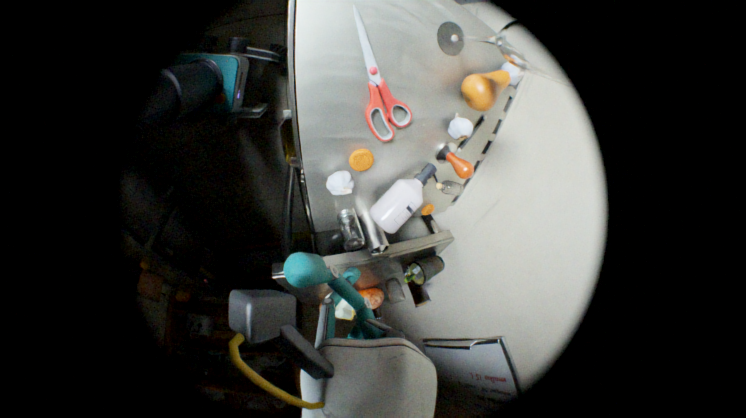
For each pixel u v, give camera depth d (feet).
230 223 4.318
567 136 0.483
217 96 1.125
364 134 0.808
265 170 3.460
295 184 4.070
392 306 4.321
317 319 4.123
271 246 5.309
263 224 4.839
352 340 0.224
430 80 0.624
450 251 1.992
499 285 1.213
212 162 2.735
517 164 0.971
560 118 0.490
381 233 1.207
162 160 1.978
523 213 0.977
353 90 0.611
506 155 1.061
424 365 0.180
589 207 0.406
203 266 3.248
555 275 0.649
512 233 1.098
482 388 0.996
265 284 4.814
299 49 0.410
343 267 1.220
